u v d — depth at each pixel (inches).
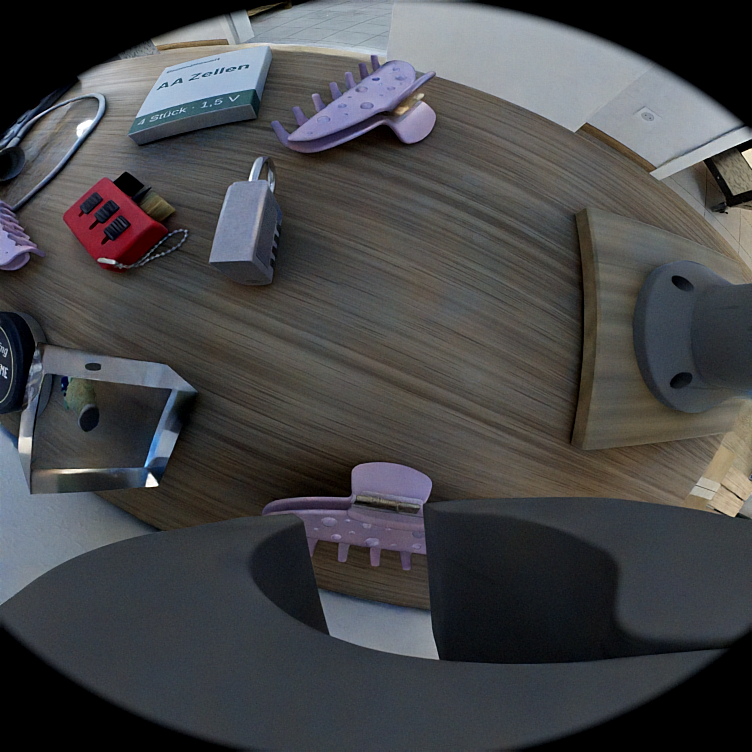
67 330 5.27
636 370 5.49
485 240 5.49
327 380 5.76
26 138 3.75
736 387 4.03
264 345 5.60
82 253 5.01
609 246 5.07
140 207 4.53
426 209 5.35
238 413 5.77
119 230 4.38
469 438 6.07
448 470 6.15
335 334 5.64
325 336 5.64
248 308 5.48
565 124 29.69
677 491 6.77
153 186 4.89
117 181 4.38
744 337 3.31
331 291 5.52
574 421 6.15
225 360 5.61
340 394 5.81
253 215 3.84
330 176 5.14
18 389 4.48
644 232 5.04
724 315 3.71
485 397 5.96
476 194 5.33
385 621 6.46
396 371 5.80
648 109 19.91
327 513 4.98
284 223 5.26
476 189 5.31
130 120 4.35
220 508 6.06
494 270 5.59
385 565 6.48
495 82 26.59
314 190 5.18
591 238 5.09
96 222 4.42
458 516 2.23
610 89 17.70
